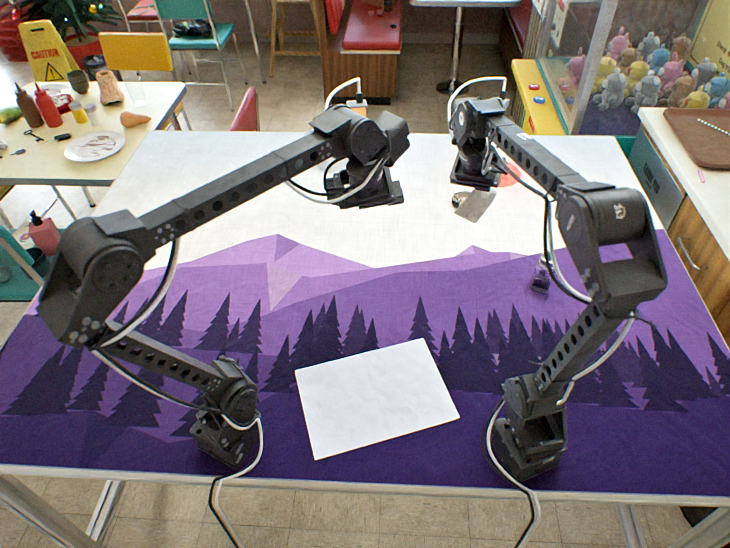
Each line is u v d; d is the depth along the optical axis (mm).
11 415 1039
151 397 1065
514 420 887
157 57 2707
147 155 1725
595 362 729
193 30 3549
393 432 1000
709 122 1666
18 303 2433
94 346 616
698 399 1040
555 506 1734
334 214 1484
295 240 1407
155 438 1000
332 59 3529
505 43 4089
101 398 1065
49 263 1900
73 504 1762
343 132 753
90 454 978
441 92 3881
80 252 556
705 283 1376
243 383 877
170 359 735
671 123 1631
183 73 4038
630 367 1098
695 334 1157
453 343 1151
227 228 1447
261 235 1424
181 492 1788
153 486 1804
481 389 1066
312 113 3695
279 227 1447
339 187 901
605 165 1640
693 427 997
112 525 1712
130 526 1709
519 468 885
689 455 957
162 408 1046
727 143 1574
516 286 1272
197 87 4027
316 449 979
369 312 1220
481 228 1430
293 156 707
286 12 4467
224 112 3729
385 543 1662
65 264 600
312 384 1081
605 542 1650
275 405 1048
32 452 982
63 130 2132
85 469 957
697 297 1236
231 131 1827
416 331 1177
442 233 1417
